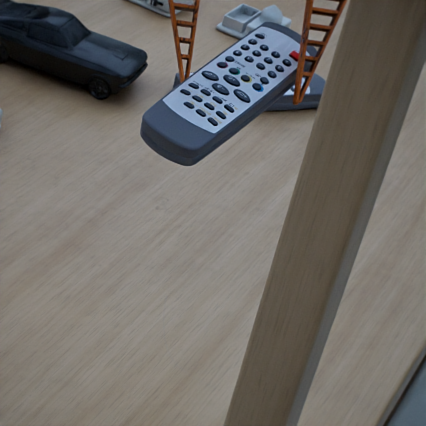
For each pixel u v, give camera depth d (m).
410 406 1.144
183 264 0.934
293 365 0.512
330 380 0.852
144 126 0.801
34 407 0.770
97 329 0.848
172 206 1.001
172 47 1.256
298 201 0.471
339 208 0.463
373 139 0.442
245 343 0.868
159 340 0.851
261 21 1.303
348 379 0.857
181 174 1.046
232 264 0.948
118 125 1.096
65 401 0.780
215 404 0.807
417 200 1.091
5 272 0.881
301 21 1.382
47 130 1.063
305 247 0.480
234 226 0.994
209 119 0.806
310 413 0.818
